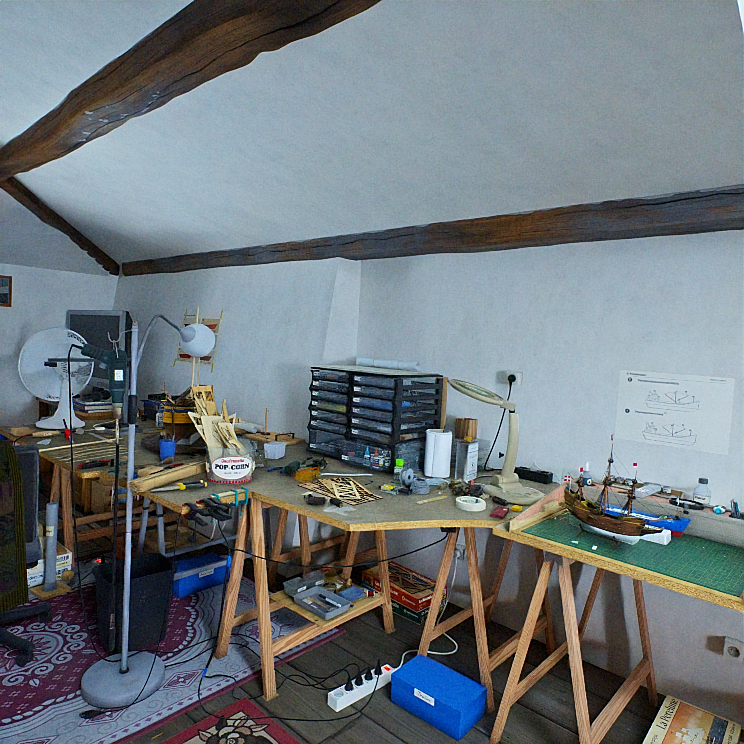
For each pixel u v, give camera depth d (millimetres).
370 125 2062
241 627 2555
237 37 1625
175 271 4502
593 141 1843
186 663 2256
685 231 2089
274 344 3516
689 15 1312
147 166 2908
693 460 2159
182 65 1823
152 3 1714
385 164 2308
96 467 2325
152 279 4794
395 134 2080
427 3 1461
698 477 2148
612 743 1939
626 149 1843
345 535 3347
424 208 2612
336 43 1687
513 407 2254
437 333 2987
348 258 3257
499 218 2491
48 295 4846
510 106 1774
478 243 2579
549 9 1389
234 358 3790
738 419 2058
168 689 2086
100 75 2127
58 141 2650
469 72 1670
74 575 2990
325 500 1982
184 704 2006
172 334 4416
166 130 2478
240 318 3812
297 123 2167
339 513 1889
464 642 2547
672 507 1848
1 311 4594
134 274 5013
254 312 3713
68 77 2245
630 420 2316
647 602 2274
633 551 1644
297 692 2121
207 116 2278
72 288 4987
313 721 1965
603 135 1802
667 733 1803
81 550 3326
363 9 1442
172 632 2481
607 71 1538
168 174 2943
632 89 1580
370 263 3319
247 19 1525
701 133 1685
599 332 2403
